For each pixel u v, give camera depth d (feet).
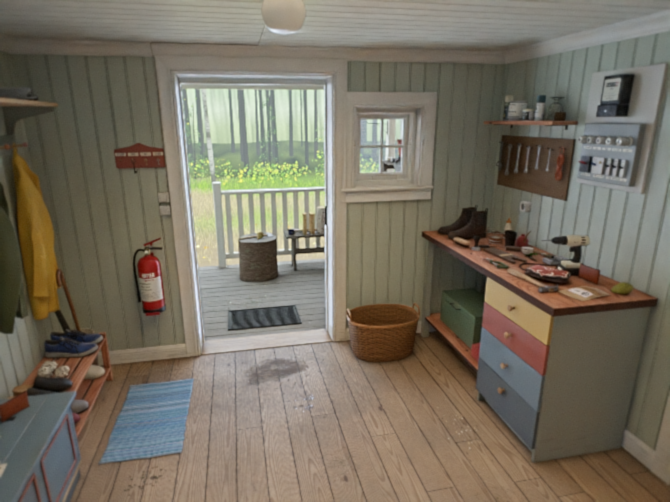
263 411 8.908
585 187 8.428
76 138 9.223
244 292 15.049
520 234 10.461
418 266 11.640
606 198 7.967
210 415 8.794
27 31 7.717
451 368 10.407
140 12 6.395
